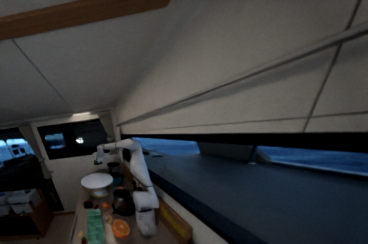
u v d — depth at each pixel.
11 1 0.200
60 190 1.489
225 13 0.192
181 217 0.439
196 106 0.279
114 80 0.564
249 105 0.188
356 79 0.111
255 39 0.166
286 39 0.142
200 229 0.356
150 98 0.468
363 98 0.110
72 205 1.578
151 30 0.300
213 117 0.246
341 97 0.119
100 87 0.626
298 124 0.147
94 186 0.784
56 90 0.588
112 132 1.159
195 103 0.280
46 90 0.572
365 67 0.106
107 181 0.836
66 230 1.356
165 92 0.374
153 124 0.490
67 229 1.369
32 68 0.388
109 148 0.803
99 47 0.334
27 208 1.271
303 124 0.144
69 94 0.666
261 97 0.173
